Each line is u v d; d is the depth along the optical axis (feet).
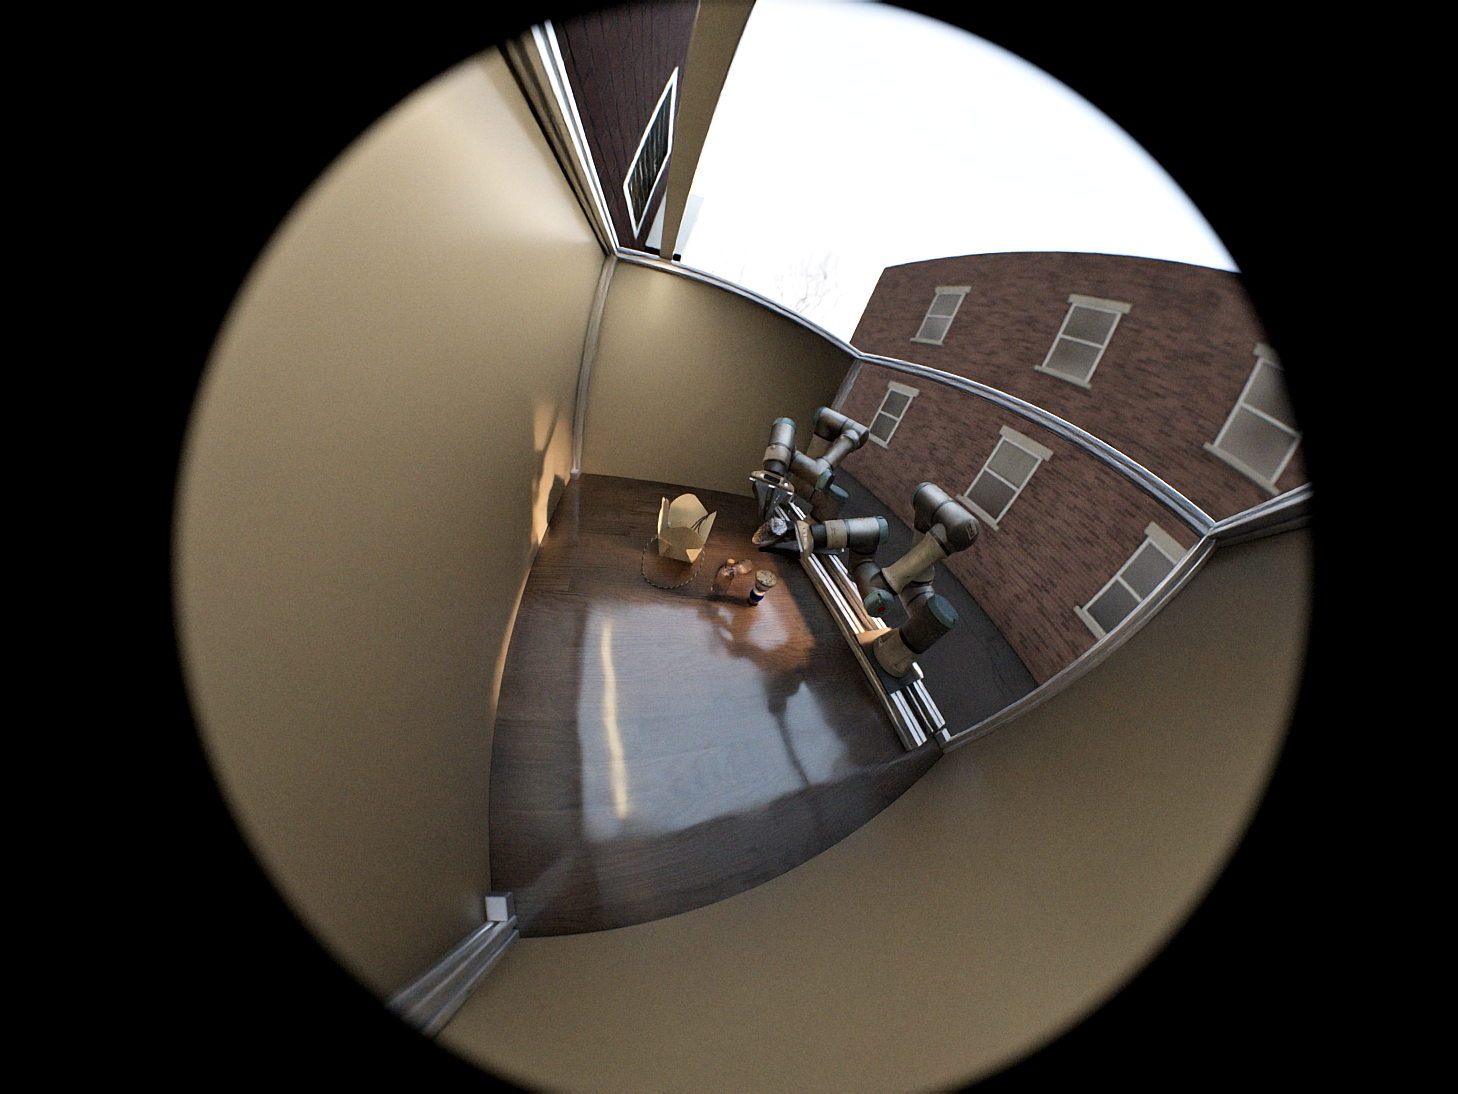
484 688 0.811
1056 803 0.291
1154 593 0.460
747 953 0.285
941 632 1.577
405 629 0.389
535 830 0.597
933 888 0.314
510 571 1.214
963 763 1.090
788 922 0.398
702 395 2.599
